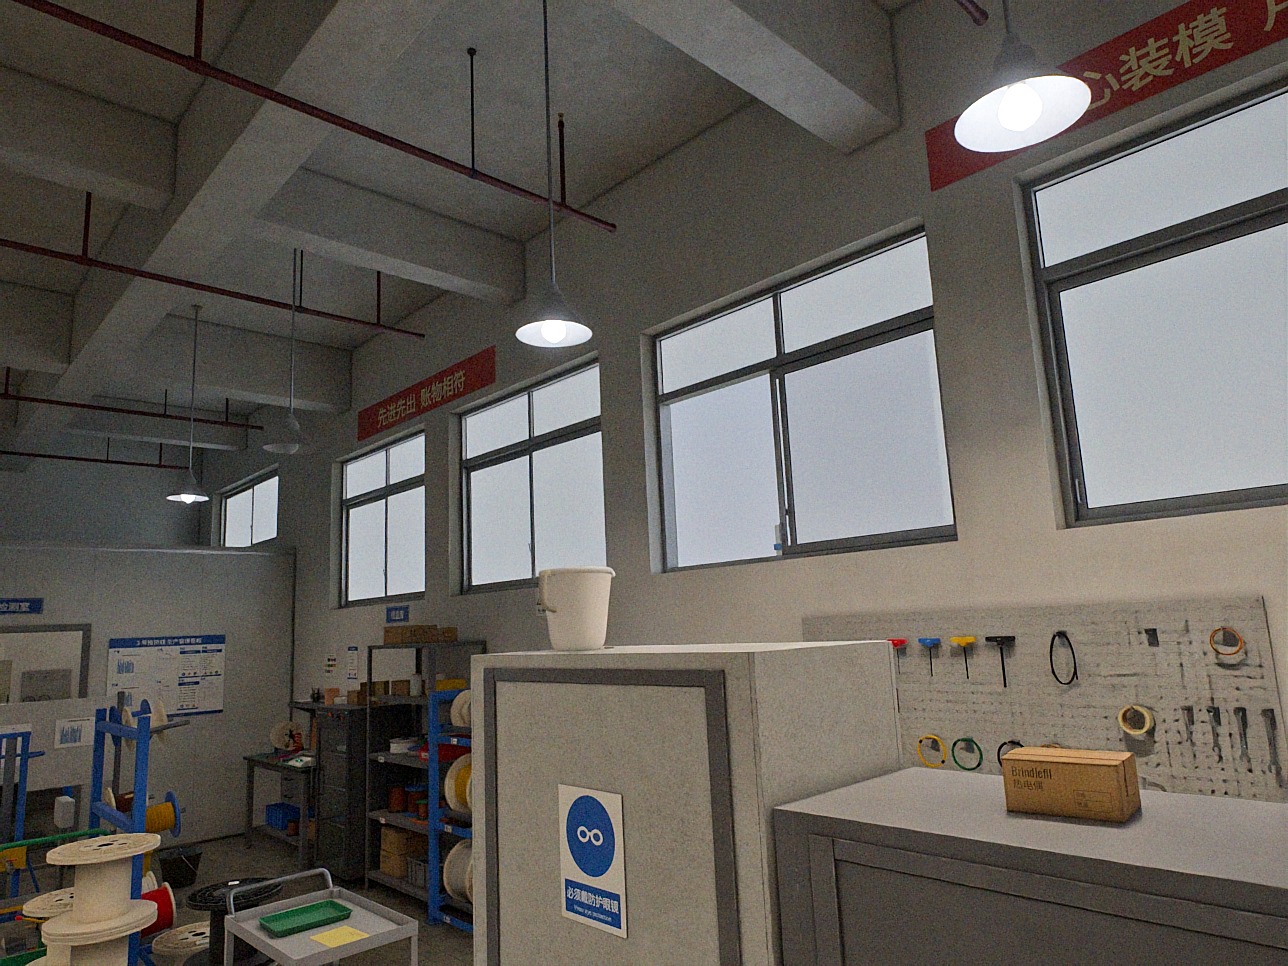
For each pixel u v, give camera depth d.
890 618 3.705
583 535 5.581
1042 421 3.317
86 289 6.314
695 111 4.669
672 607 4.736
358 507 8.254
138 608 7.842
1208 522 2.876
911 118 3.858
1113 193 3.325
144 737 4.345
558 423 5.914
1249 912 0.885
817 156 4.239
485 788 1.941
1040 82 2.075
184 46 3.984
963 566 3.504
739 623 4.367
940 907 1.134
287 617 8.764
